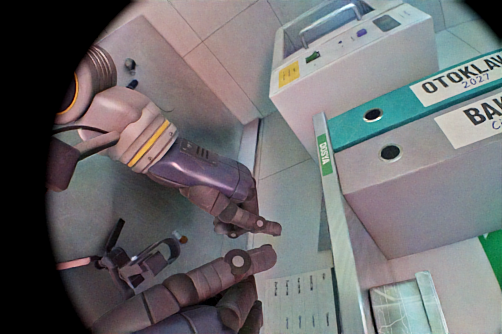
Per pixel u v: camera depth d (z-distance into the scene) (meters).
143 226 0.516
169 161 0.194
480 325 0.326
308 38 0.743
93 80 0.142
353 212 0.285
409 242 0.387
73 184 0.395
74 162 0.107
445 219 0.324
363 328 0.169
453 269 0.397
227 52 0.858
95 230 0.413
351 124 0.312
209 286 0.115
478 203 0.292
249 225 0.231
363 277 0.214
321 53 0.436
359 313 0.177
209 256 0.672
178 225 0.610
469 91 0.241
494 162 0.222
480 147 0.203
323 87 0.429
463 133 0.218
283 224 0.672
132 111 0.164
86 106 0.146
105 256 0.343
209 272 0.118
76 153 0.108
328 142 0.310
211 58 0.872
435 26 0.786
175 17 0.731
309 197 0.678
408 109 0.274
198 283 0.111
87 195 0.418
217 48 0.842
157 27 0.749
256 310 0.145
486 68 0.244
